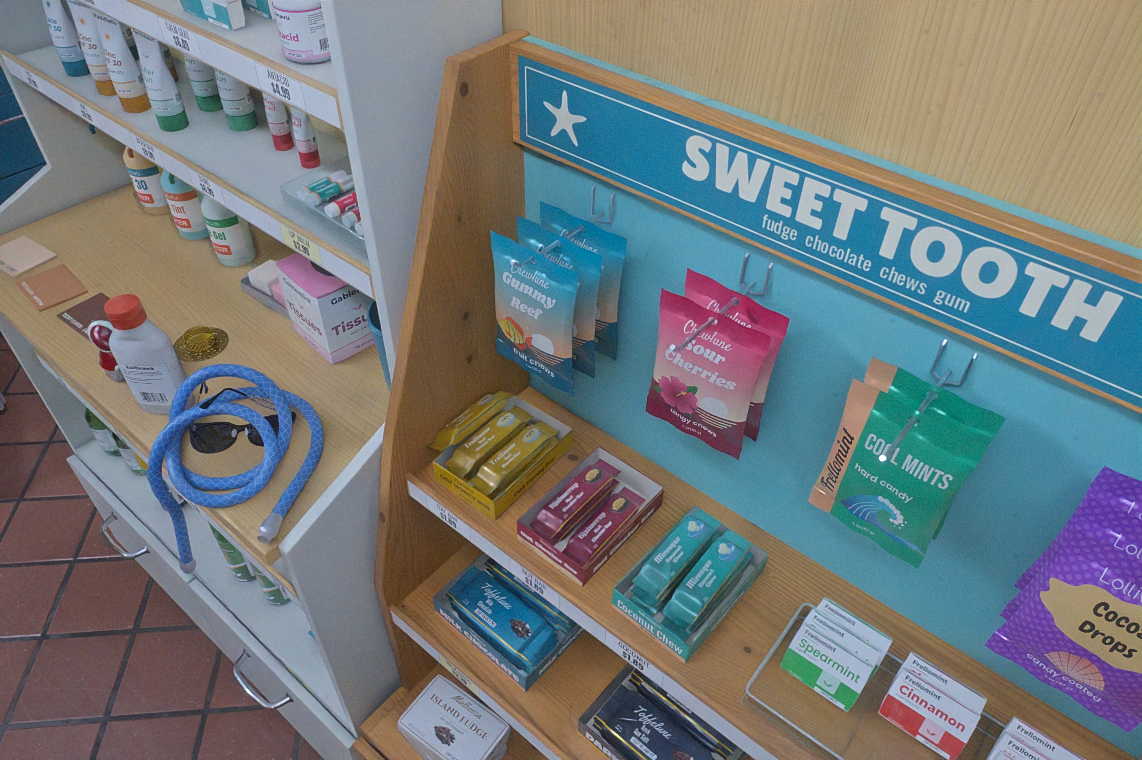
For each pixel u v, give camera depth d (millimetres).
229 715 1714
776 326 739
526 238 846
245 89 1101
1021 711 809
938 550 802
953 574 806
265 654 1412
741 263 773
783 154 661
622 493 982
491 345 1013
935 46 576
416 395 940
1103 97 526
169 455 1007
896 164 634
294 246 959
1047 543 715
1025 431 671
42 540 2022
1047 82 542
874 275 665
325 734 1376
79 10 1138
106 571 1961
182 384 1003
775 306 774
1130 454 624
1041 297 586
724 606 848
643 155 757
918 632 870
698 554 880
